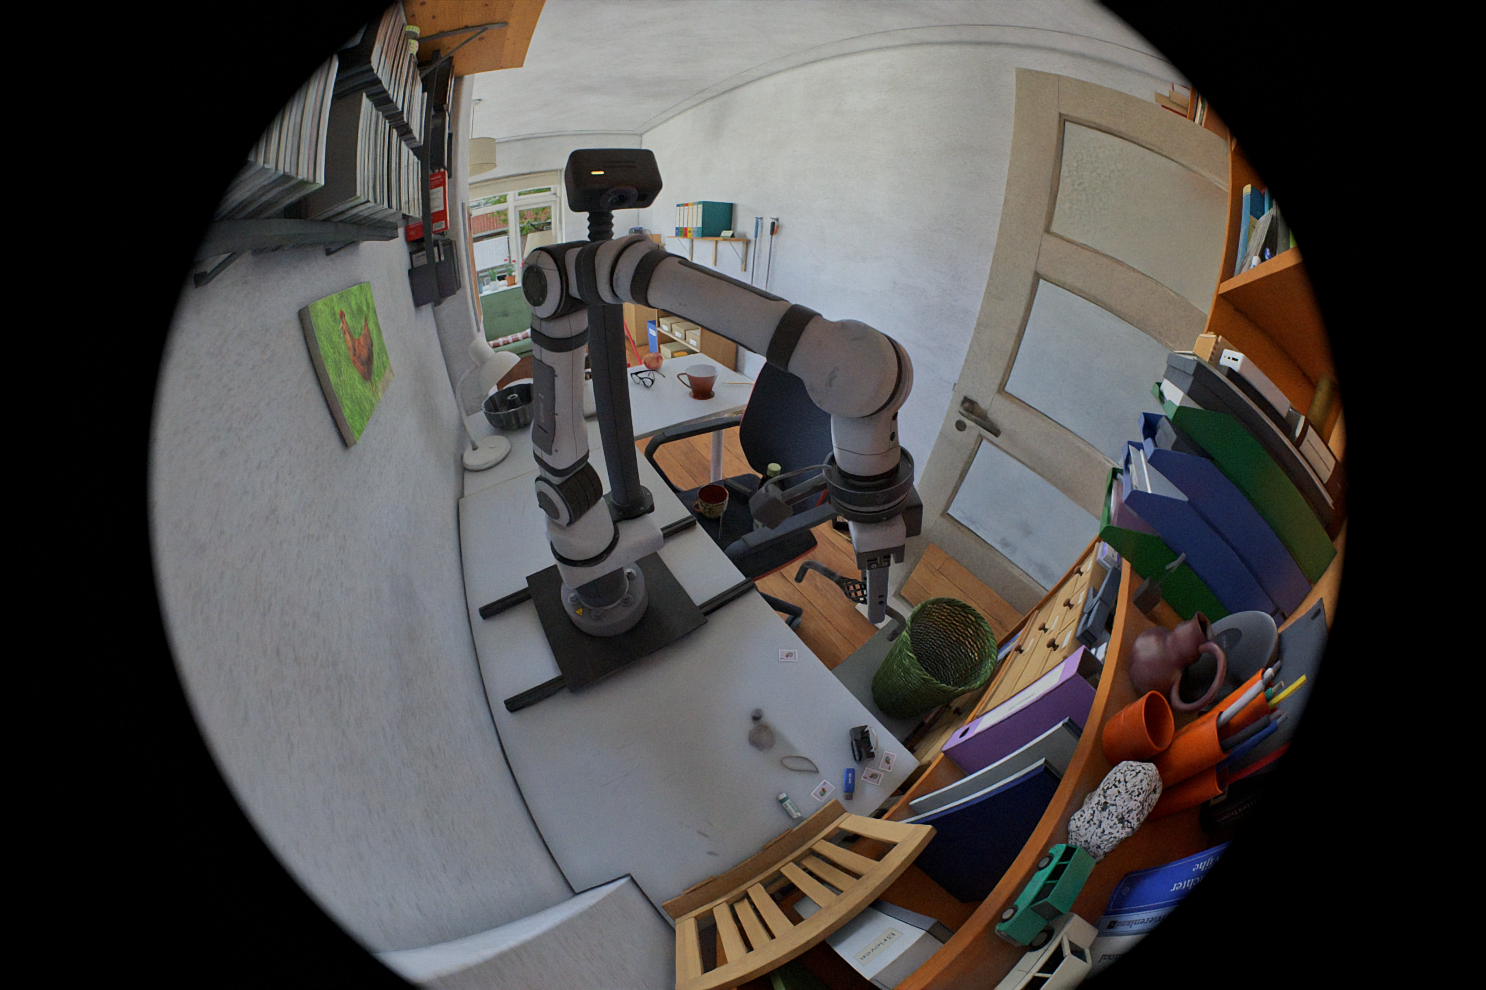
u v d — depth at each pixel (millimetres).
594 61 1046
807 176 1766
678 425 1263
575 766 434
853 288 1926
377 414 414
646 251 220
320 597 169
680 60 1214
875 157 1368
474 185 2292
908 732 737
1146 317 379
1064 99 235
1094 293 464
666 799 418
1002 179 947
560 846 317
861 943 119
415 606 389
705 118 2121
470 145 1219
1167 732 96
